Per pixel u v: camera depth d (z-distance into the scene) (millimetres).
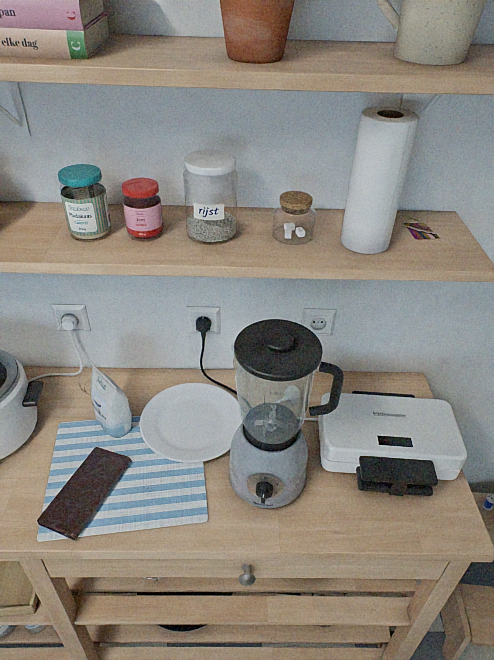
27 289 1165
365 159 804
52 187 1008
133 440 1134
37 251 875
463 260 891
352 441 1040
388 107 816
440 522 1004
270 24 665
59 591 1109
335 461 1048
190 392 1235
